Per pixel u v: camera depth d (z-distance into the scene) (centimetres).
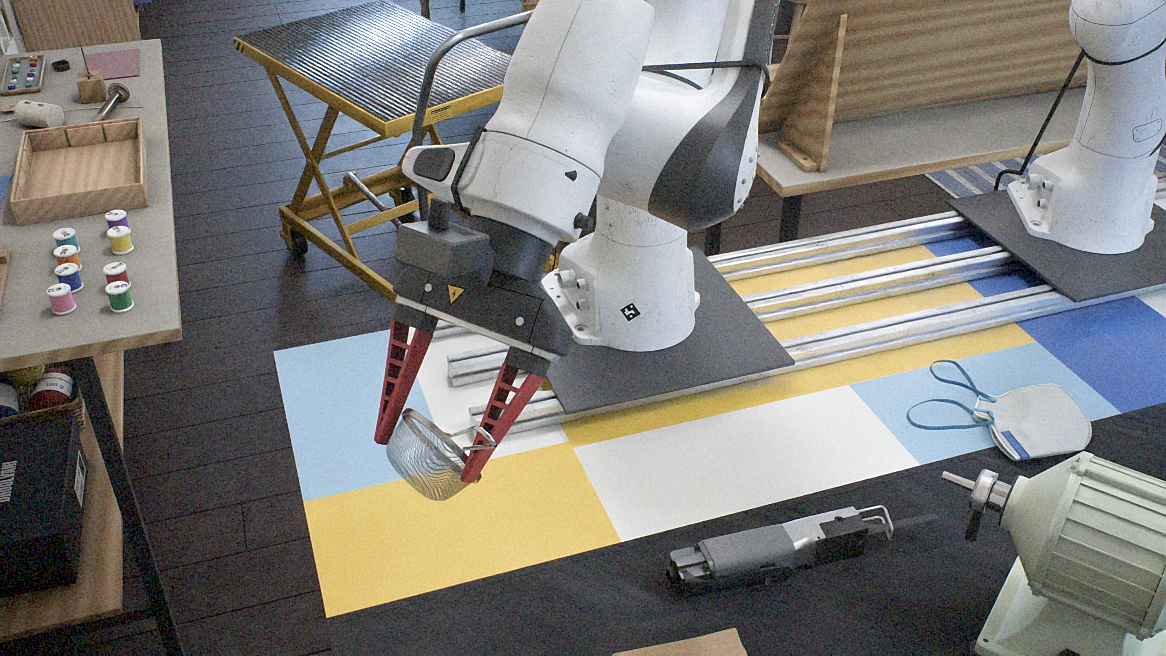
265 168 362.6
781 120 201.9
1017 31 198.7
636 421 130.4
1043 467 123.6
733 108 79.5
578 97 72.6
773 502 119.2
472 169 73.7
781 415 131.3
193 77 426.7
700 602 107.5
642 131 79.5
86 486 206.2
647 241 128.6
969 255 155.9
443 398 133.9
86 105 216.4
